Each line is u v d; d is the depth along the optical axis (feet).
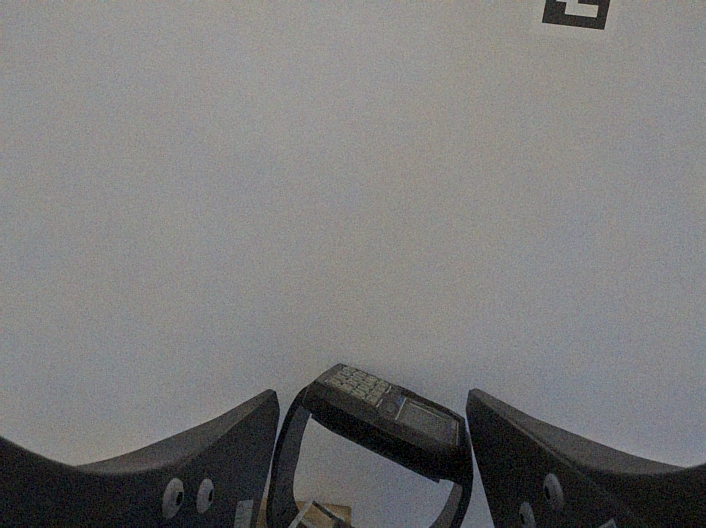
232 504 0.342
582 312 0.860
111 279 0.851
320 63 0.776
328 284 0.851
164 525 0.238
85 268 0.847
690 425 0.903
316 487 0.934
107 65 0.779
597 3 0.756
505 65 0.776
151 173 0.813
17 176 0.815
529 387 0.889
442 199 0.820
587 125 0.794
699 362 0.878
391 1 0.757
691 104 0.787
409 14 0.761
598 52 0.771
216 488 0.309
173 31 0.768
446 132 0.797
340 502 0.940
